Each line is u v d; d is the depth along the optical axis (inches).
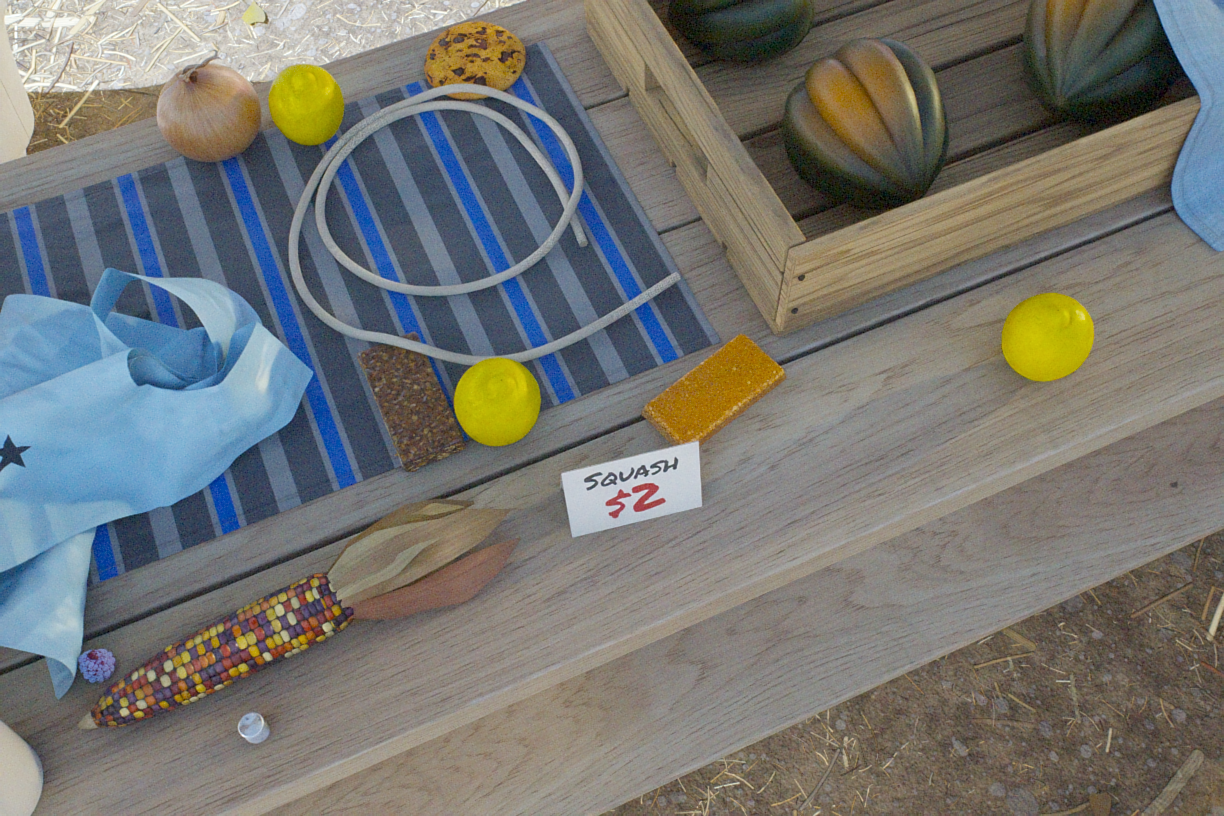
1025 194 31.82
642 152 36.62
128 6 80.88
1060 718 54.77
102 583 29.67
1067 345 29.82
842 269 30.98
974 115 36.44
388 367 32.03
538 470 31.01
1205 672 55.74
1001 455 30.93
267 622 27.38
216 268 34.63
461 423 29.99
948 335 32.89
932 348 32.68
